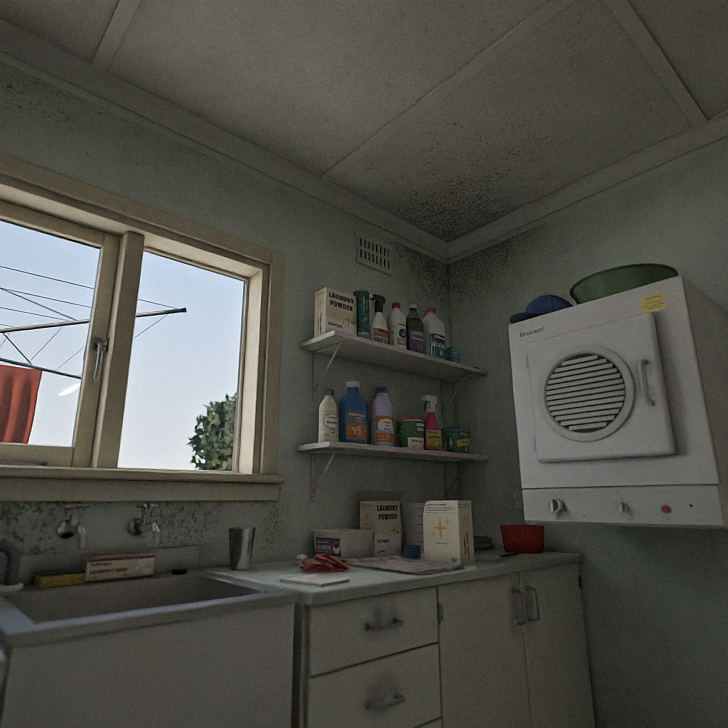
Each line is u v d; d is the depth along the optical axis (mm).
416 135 1937
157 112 1775
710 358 1461
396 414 2288
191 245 1780
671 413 1388
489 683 1500
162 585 1371
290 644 1124
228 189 1931
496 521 2293
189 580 1415
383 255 2435
